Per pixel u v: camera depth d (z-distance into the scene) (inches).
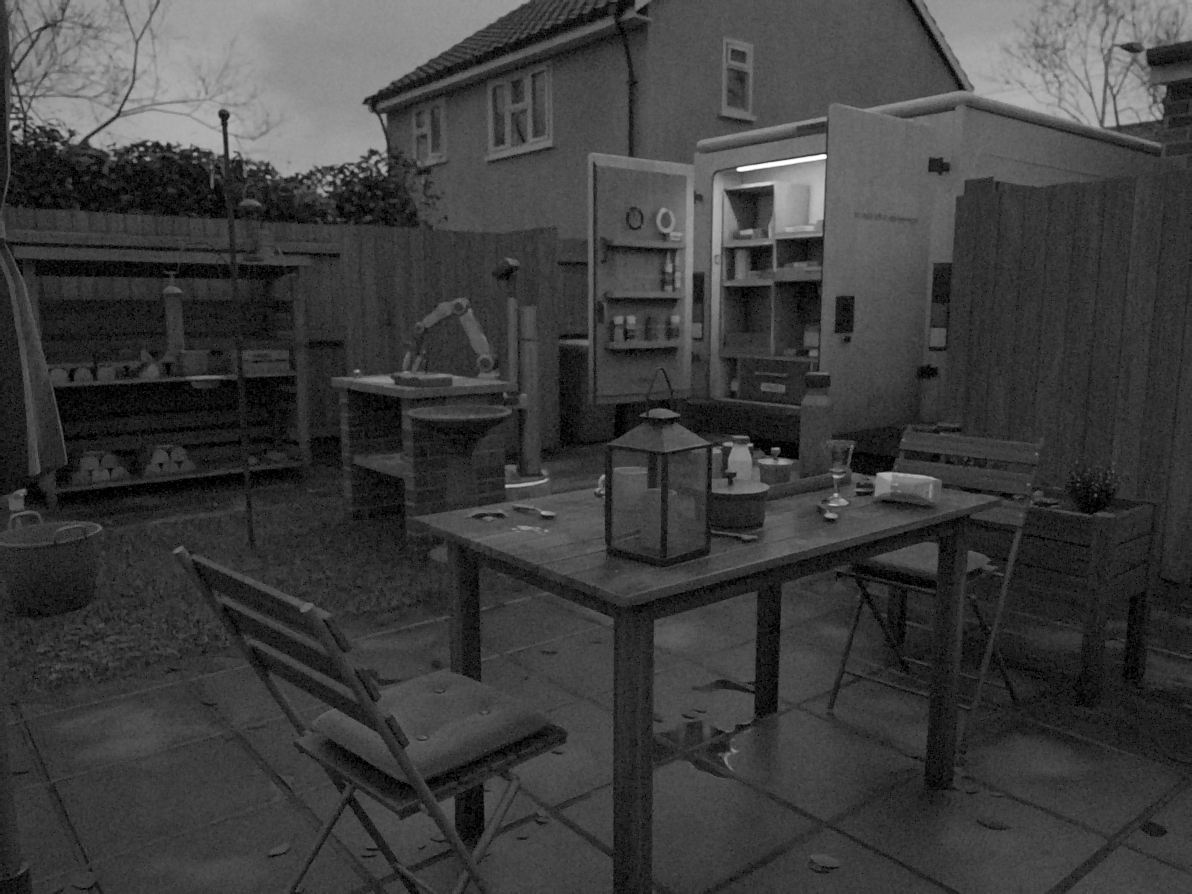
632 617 61.06
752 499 75.29
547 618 140.37
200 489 238.43
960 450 108.38
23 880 54.47
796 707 109.80
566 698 111.93
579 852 80.49
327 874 77.39
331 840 82.61
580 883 76.19
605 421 316.96
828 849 80.86
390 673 119.51
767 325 251.51
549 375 287.07
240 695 112.88
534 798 89.61
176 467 235.73
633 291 229.99
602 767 95.41
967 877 76.91
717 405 247.05
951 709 89.75
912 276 189.62
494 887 75.68
